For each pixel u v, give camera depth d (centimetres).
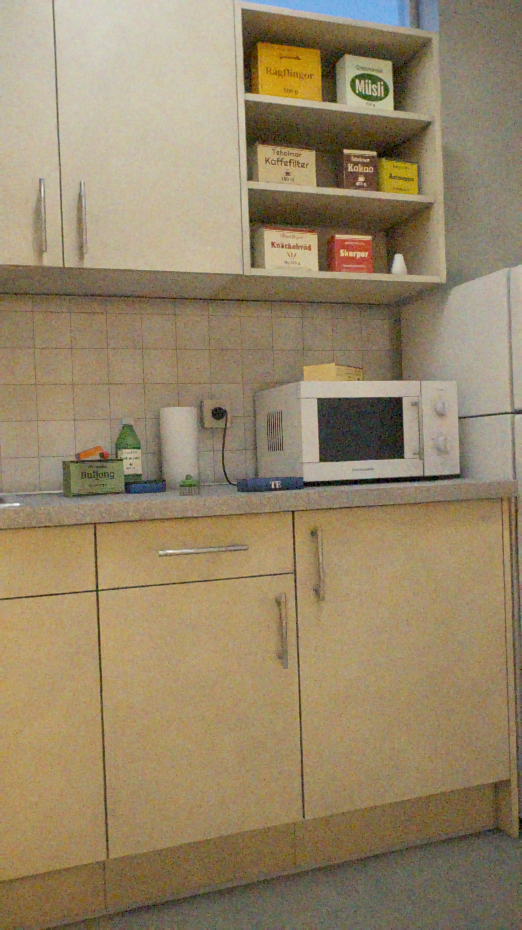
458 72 264.3
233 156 203.9
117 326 226.8
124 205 194.8
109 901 175.8
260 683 180.3
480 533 199.3
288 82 216.7
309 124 223.4
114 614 169.4
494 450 210.0
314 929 167.2
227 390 237.6
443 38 262.4
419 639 193.7
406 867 190.5
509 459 204.3
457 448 216.0
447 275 263.2
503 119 270.1
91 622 167.9
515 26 271.6
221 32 202.8
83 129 191.5
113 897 176.1
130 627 170.6
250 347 239.9
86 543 167.5
